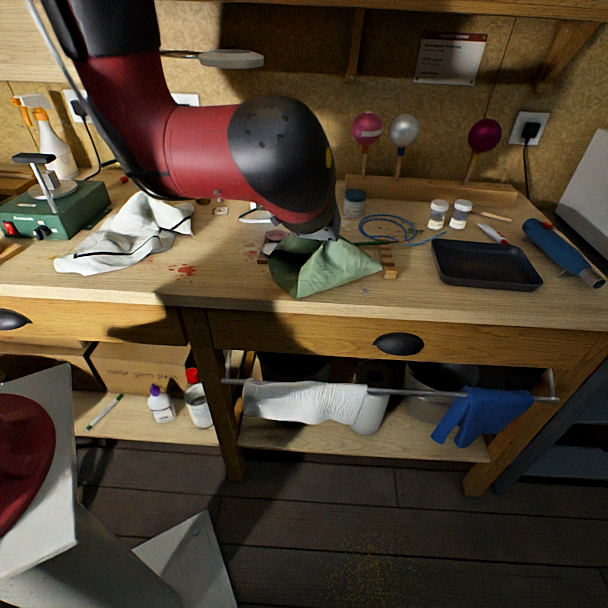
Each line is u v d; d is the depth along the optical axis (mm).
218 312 669
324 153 307
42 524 327
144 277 670
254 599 961
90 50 257
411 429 1105
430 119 962
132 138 301
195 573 991
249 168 290
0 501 332
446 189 952
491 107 934
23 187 940
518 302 650
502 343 685
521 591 992
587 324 631
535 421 871
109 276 669
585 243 955
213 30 856
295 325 681
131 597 640
